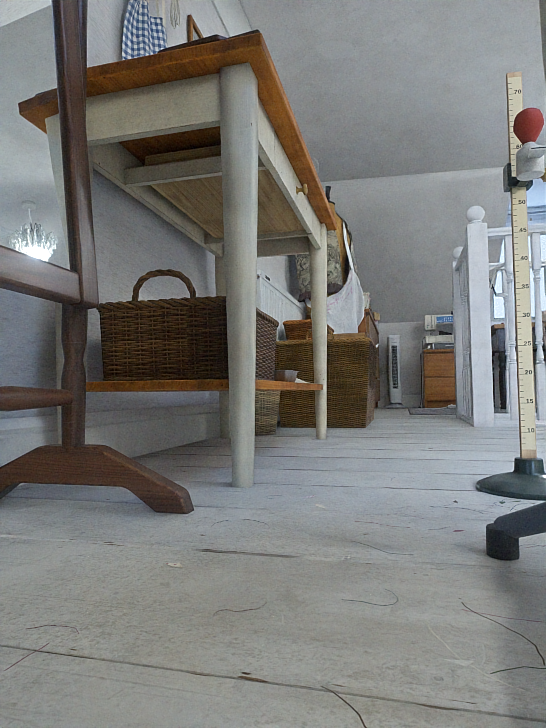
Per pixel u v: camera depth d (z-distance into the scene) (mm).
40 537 612
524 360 865
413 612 392
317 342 1828
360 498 810
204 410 1881
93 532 631
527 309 868
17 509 764
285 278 3346
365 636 355
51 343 1090
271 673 310
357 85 2837
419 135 3401
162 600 421
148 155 1295
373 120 3207
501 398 4198
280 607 405
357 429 2269
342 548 554
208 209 1461
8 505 793
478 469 1090
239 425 918
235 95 938
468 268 2380
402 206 4110
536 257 2329
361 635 357
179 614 394
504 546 508
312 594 430
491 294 4723
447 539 582
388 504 765
